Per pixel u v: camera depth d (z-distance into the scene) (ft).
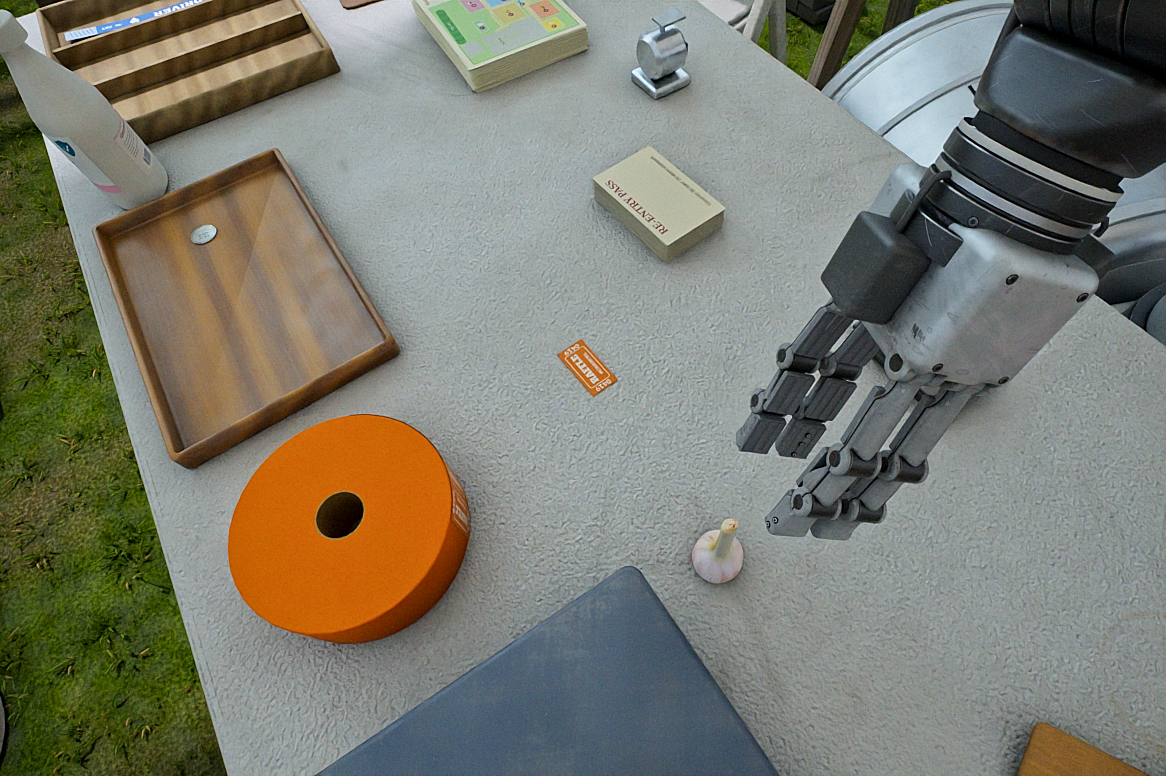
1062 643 1.295
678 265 1.835
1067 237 0.732
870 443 0.894
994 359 0.795
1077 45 0.688
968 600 1.345
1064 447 1.507
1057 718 1.229
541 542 1.449
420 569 1.263
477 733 0.994
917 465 0.937
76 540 4.031
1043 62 0.693
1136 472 1.468
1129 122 0.620
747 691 1.277
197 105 2.199
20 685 3.611
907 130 2.592
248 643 1.364
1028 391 1.585
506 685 1.027
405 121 2.213
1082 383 1.590
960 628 1.318
